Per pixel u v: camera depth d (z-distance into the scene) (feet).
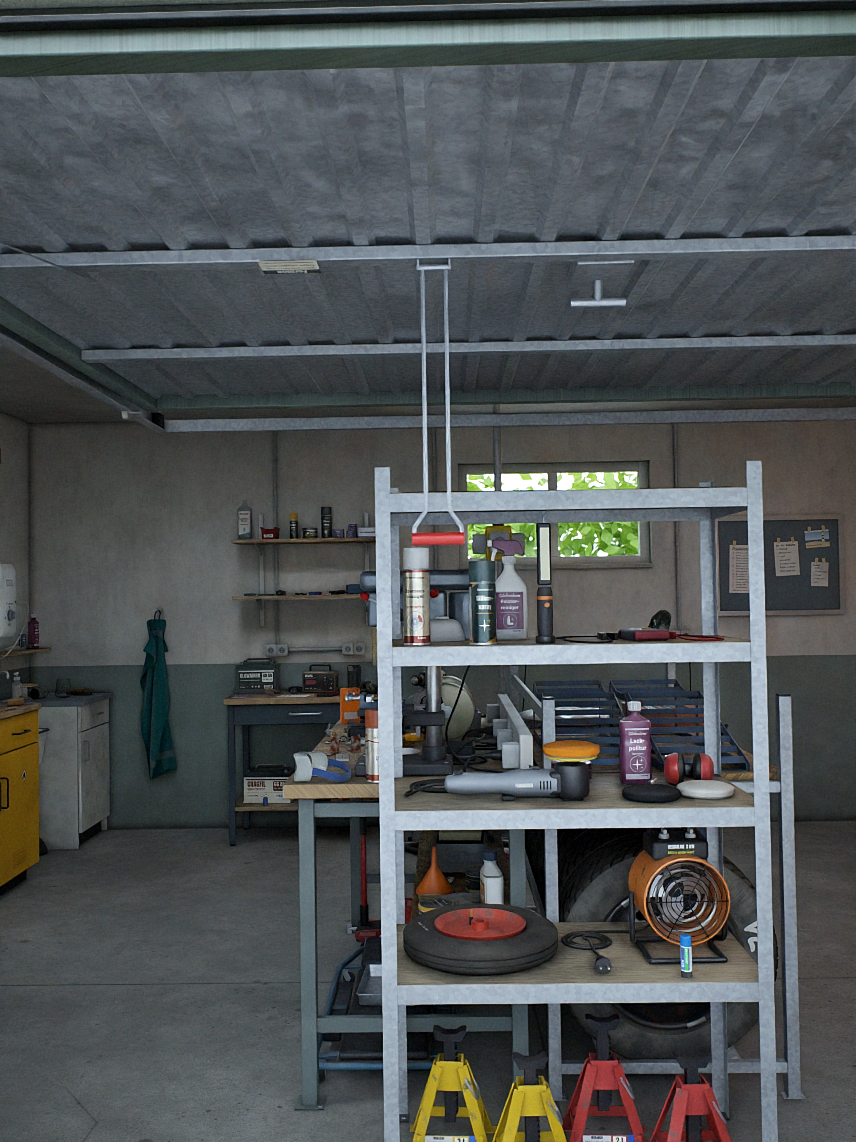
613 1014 8.720
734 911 9.568
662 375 9.641
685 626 20.920
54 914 15.317
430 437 21.112
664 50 3.549
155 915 15.191
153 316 7.318
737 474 20.975
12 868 16.316
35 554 21.206
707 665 9.253
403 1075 9.214
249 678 20.304
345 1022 9.431
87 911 15.440
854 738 20.801
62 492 21.227
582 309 7.198
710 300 7.133
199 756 21.040
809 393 10.100
